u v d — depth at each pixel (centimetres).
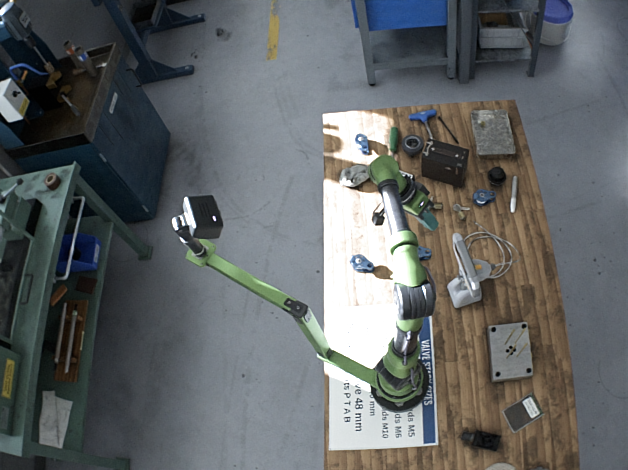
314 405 227.6
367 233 166.4
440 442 131.7
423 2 254.6
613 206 240.0
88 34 316.2
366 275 159.8
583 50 292.7
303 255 264.3
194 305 263.3
